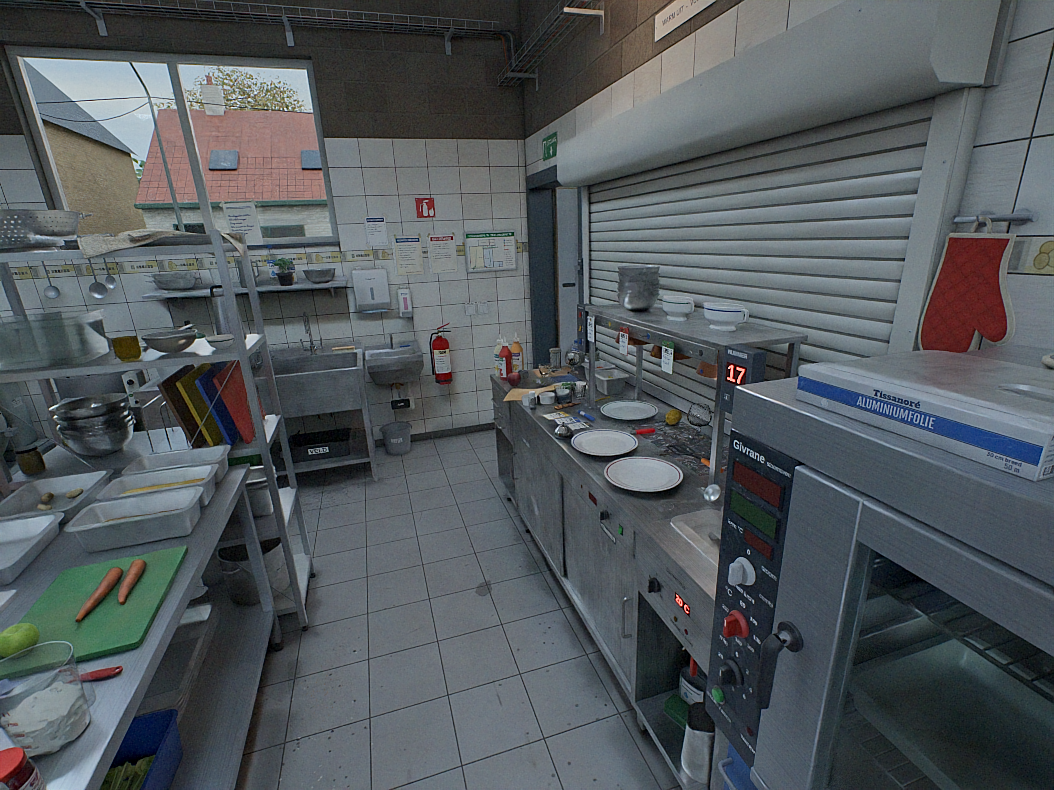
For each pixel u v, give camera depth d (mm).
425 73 3791
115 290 3600
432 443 4537
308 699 2029
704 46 1988
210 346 2100
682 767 1520
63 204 3456
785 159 1641
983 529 543
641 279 2103
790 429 784
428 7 3676
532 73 3792
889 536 636
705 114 1715
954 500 568
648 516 1542
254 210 3710
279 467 3700
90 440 1985
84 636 1136
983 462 569
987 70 1119
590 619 2118
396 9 3622
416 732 1873
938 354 953
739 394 885
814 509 745
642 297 2120
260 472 2393
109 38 3213
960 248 1170
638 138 2126
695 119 1767
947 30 1039
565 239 4346
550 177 3689
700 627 1263
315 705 2001
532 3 3609
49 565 1433
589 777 1691
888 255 1364
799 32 1329
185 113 3507
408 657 2212
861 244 1433
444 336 4405
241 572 2297
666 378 2501
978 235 1136
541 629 2336
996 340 1129
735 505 932
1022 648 961
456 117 3940
